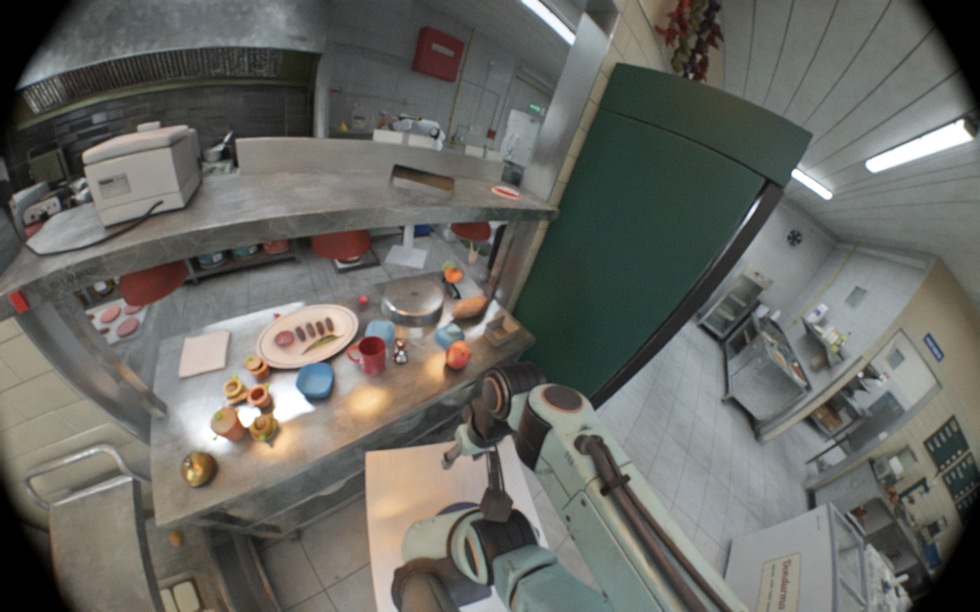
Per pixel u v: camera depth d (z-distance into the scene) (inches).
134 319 16.48
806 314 95.86
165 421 12.65
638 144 24.82
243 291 65.40
